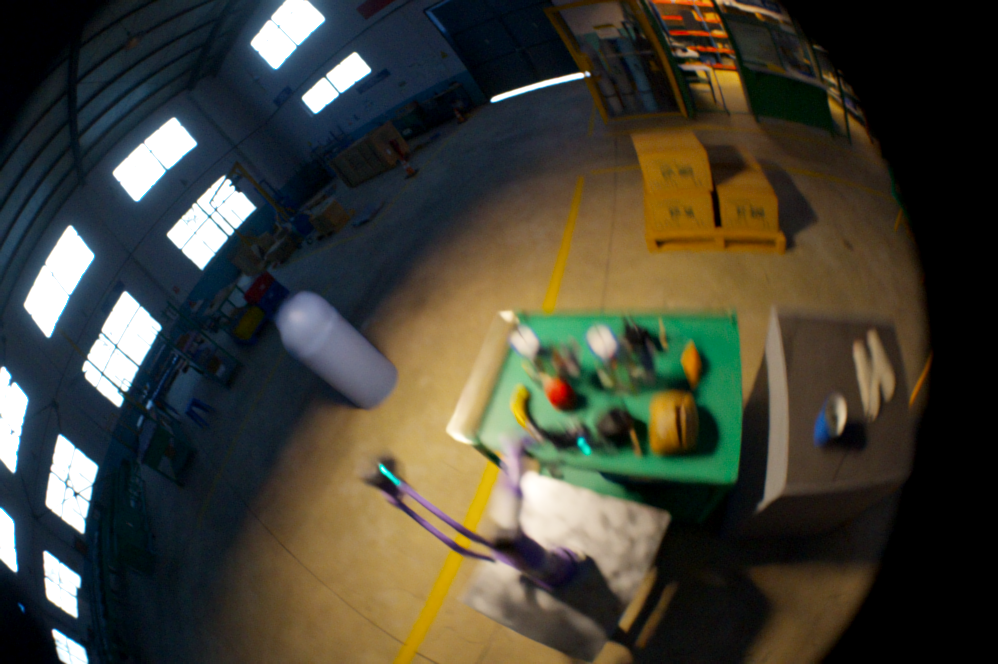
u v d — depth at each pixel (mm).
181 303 9609
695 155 1438
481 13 5594
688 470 711
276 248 7483
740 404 692
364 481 778
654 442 773
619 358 884
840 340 424
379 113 9502
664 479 747
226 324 6996
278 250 7530
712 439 710
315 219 6572
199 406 4931
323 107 9727
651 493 1224
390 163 7588
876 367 261
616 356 983
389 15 5972
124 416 7971
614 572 720
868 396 273
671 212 1846
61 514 4639
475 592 887
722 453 670
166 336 4205
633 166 2856
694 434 707
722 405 738
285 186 12376
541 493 991
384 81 8290
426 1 5345
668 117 3103
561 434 698
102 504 6500
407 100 8768
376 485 749
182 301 9630
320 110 9876
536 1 4711
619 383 977
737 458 621
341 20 6259
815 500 373
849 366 373
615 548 763
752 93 1777
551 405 1039
